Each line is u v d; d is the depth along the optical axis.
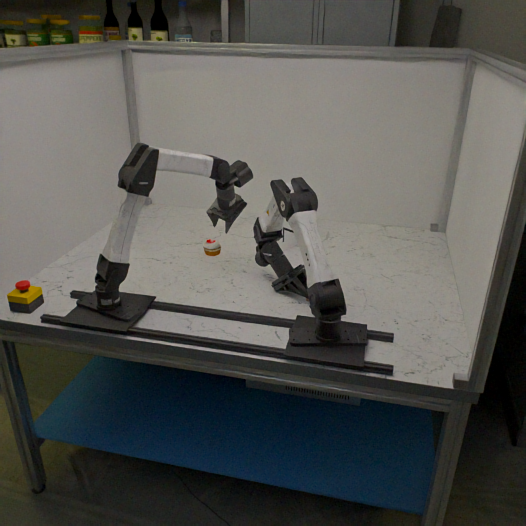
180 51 2.053
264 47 1.953
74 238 1.899
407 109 1.951
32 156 1.622
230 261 1.815
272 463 1.615
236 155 2.181
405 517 1.716
